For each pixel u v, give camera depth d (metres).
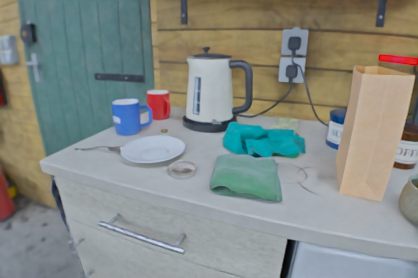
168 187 0.440
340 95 0.769
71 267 1.235
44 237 1.427
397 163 0.499
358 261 0.355
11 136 1.625
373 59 0.700
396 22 0.644
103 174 0.479
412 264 0.327
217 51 0.864
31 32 1.190
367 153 0.381
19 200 1.766
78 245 0.635
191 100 0.715
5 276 1.110
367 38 0.688
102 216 0.544
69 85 1.244
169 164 0.523
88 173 0.482
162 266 0.528
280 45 0.784
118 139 0.656
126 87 1.116
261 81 0.844
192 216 0.444
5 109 1.549
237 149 0.571
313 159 0.551
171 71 0.953
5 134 1.651
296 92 0.815
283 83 0.821
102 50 1.096
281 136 0.630
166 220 0.472
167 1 0.865
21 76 1.371
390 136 0.354
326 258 0.374
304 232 0.346
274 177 0.428
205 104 0.693
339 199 0.405
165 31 0.907
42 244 1.370
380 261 0.343
